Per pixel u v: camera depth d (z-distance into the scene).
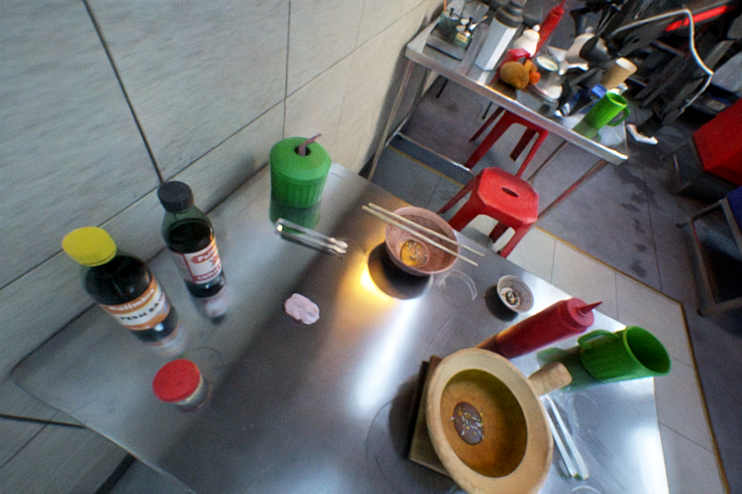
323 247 0.606
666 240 2.279
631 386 0.620
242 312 0.501
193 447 0.398
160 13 0.339
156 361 0.436
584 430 0.546
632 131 1.268
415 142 1.781
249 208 0.609
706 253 2.314
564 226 2.063
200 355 0.453
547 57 1.500
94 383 0.407
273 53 0.536
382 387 0.495
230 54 0.451
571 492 0.488
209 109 0.469
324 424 0.448
